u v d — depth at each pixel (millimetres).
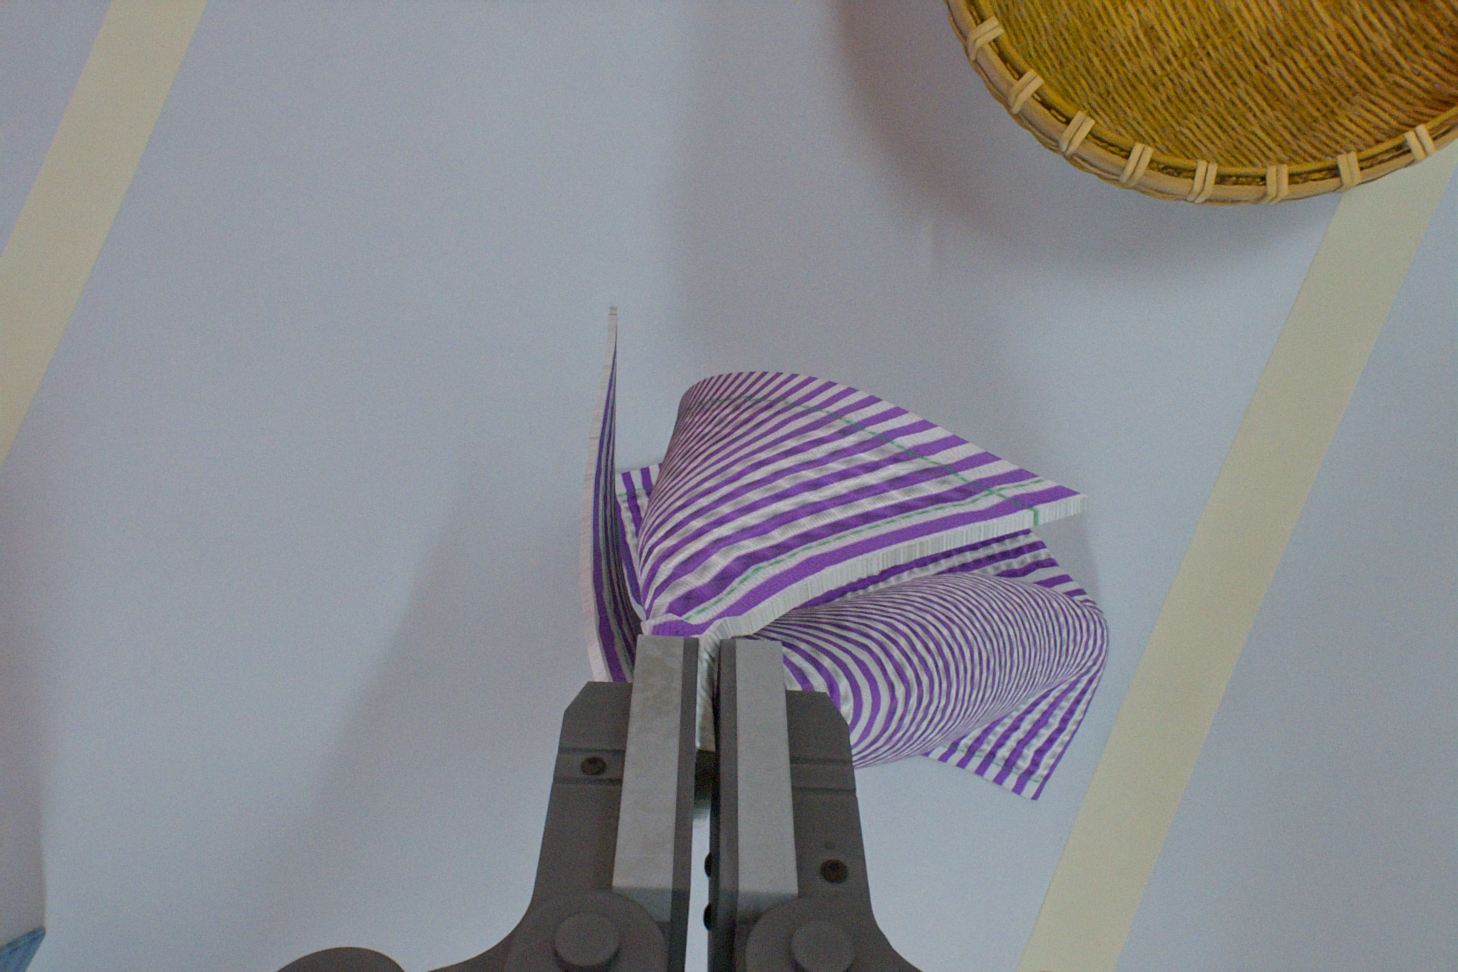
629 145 549
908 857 534
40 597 551
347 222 552
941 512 172
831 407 221
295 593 548
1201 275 539
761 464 202
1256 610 533
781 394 242
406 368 549
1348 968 527
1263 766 531
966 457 191
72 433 553
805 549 162
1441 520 532
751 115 548
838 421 213
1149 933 530
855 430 207
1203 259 539
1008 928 532
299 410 550
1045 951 531
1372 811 529
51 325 555
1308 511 534
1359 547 532
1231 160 516
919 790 535
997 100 491
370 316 551
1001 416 539
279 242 553
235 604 548
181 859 545
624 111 550
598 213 549
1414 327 535
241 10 557
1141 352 538
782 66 548
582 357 547
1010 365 540
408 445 548
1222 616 533
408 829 542
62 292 555
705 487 201
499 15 553
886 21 547
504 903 540
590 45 551
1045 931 531
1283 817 530
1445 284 535
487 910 540
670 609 153
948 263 543
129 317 554
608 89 550
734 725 125
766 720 126
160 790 547
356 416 549
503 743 542
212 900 544
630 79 550
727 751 122
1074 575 536
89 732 548
